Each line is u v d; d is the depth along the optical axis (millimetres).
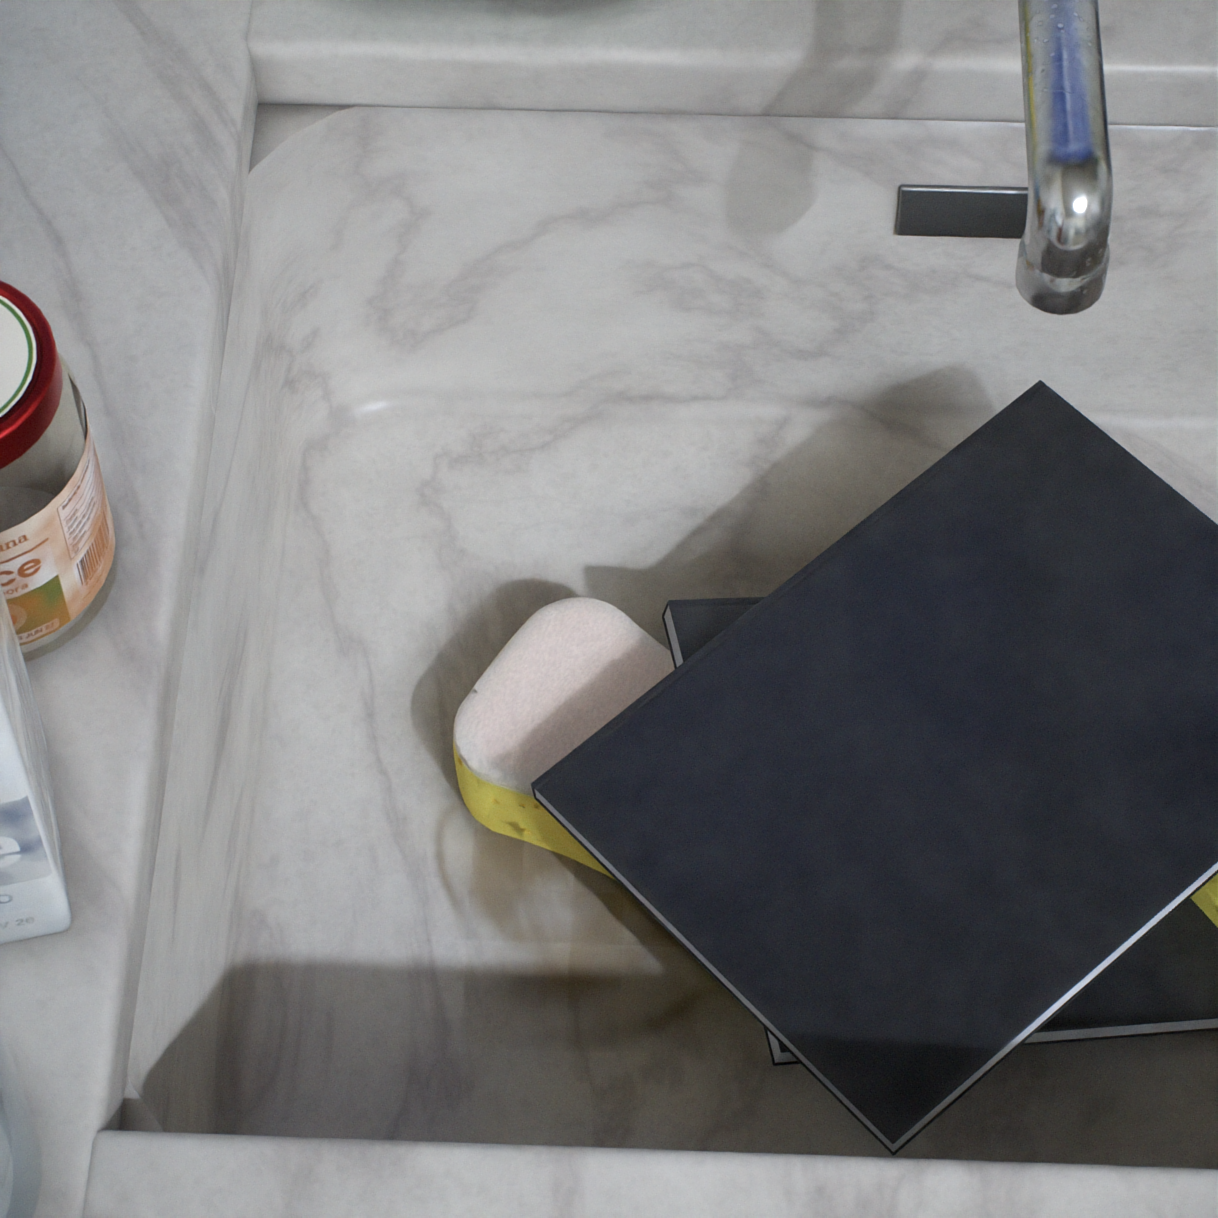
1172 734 1049
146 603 955
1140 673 1062
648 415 1225
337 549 1195
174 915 974
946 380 1206
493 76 1080
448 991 1097
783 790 1051
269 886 1120
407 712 1156
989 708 1060
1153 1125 1067
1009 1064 1080
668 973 1100
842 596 1088
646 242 1147
